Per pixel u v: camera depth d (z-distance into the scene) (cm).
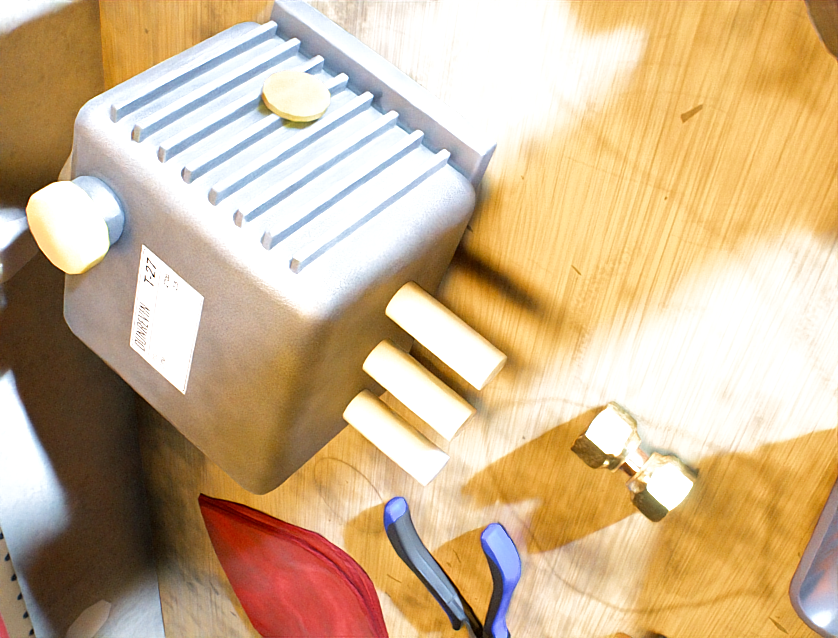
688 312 45.9
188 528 87.4
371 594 74.8
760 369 45.2
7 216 61.4
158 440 82.1
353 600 75.9
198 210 41.9
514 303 51.8
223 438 49.5
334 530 73.3
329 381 46.4
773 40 37.2
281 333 42.3
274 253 41.4
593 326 49.6
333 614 79.0
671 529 53.6
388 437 51.2
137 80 44.8
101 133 43.0
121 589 94.1
